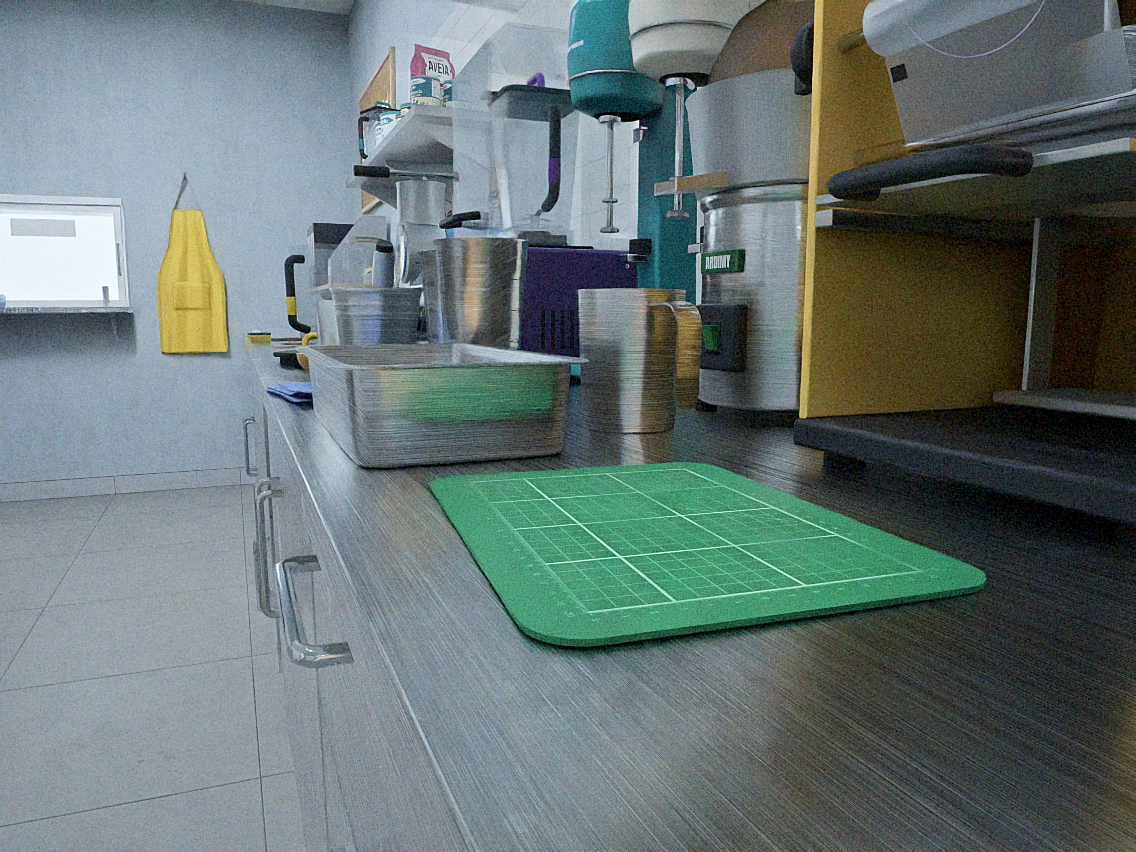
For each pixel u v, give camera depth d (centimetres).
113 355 417.3
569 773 16.4
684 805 15.3
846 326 50.2
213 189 425.8
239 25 419.2
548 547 31.4
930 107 50.5
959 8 50.3
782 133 62.9
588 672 21.1
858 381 51.2
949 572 28.3
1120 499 31.0
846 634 23.6
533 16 182.3
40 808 153.0
